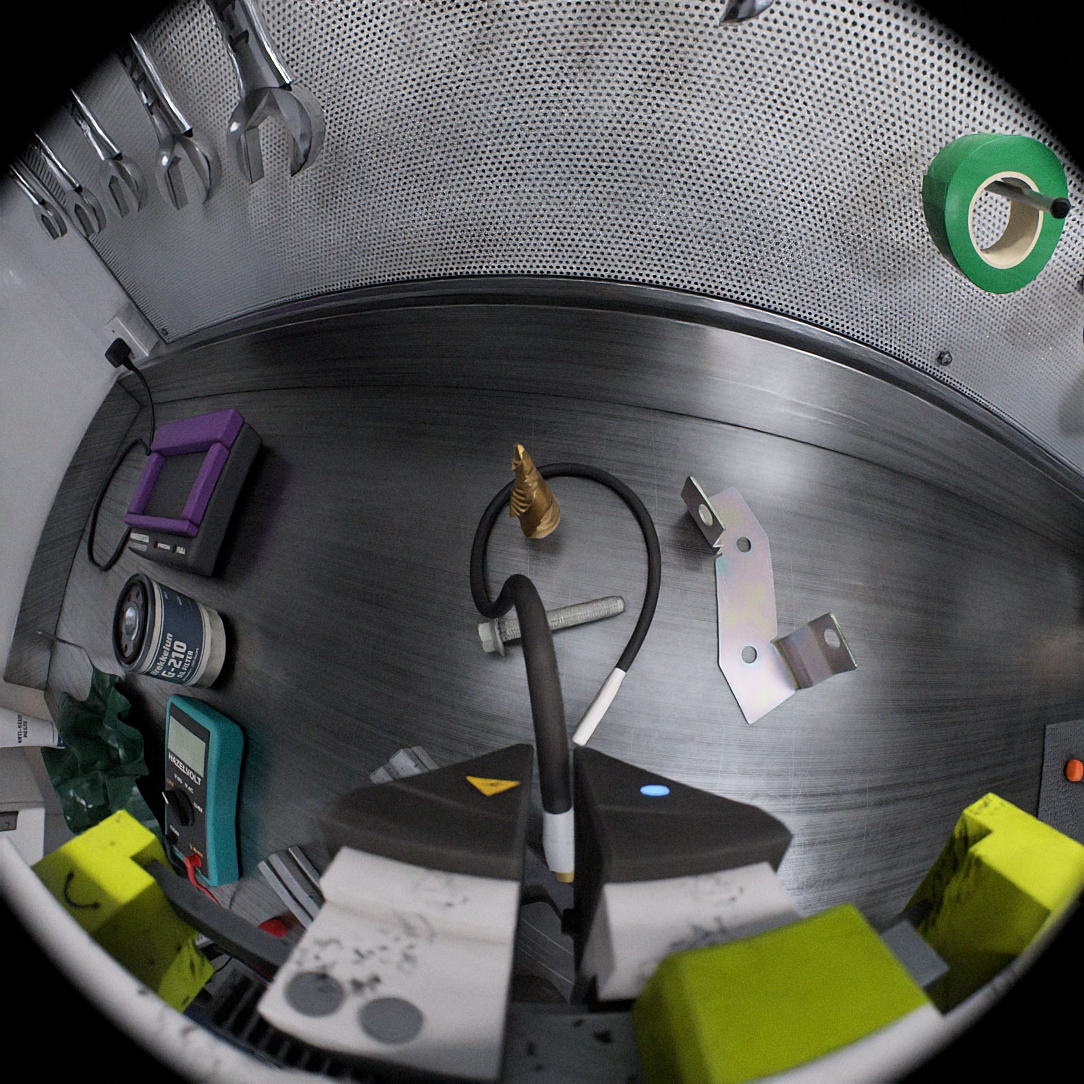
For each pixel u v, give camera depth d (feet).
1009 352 0.340
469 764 0.236
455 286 0.738
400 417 1.068
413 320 0.867
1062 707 0.407
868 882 0.446
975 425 0.571
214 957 1.128
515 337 0.874
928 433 0.682
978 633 0.632
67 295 0.604
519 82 0.307
